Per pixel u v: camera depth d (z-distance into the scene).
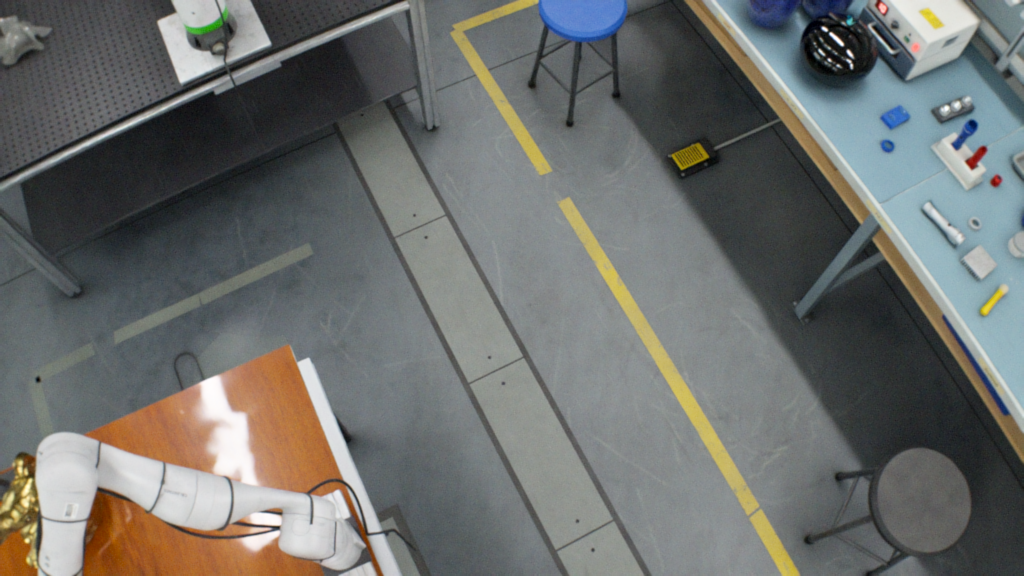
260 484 1.693
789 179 2.930
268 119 2.752
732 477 2.472
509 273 2.766
